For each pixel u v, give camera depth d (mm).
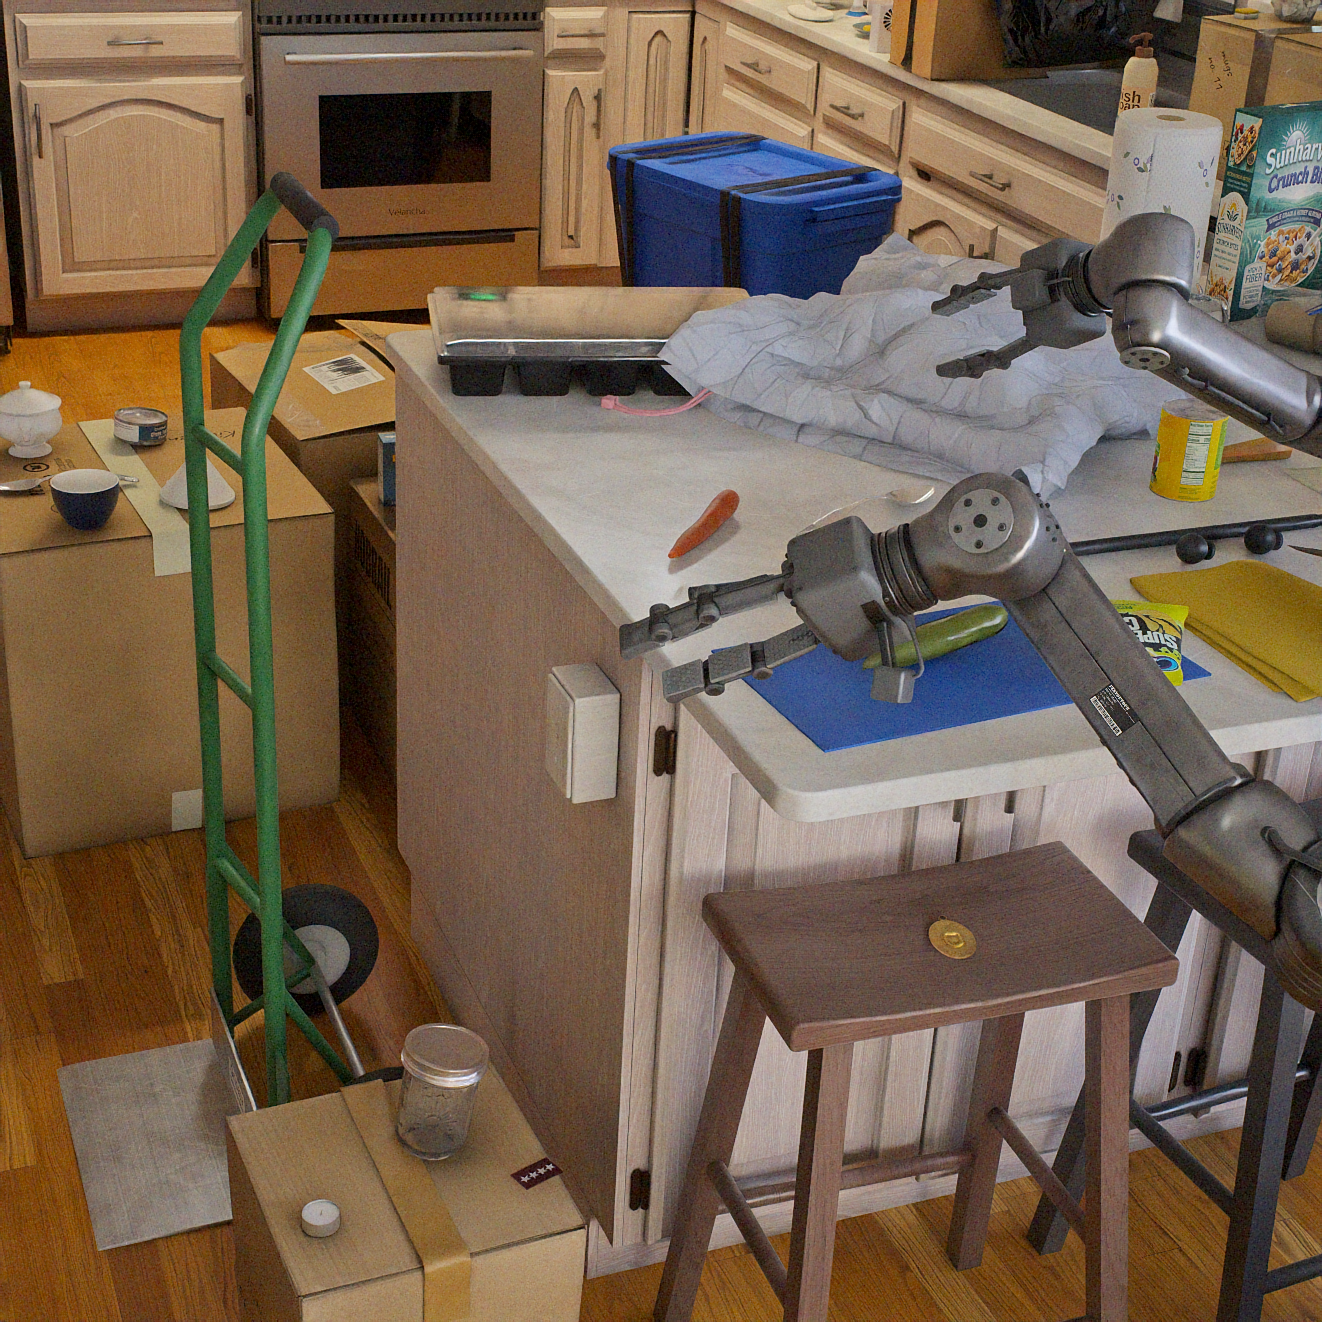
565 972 2515
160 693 3346
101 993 3059
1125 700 1488
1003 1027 2392
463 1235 2179
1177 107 4717
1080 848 2449
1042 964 2125
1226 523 2427
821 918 2179
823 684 2004
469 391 2684
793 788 1827
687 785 2205
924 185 4849
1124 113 3078
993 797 2366
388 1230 2181
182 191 5620
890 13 4963
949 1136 2570
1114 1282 2258
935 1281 2610
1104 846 2461
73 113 5436
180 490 3317
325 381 3841
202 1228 2630
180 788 3433
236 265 2460
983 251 4608
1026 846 2423
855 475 2508
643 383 2770
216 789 2777
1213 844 1427
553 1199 2234
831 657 2057
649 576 2215
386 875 3377
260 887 2463
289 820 3514
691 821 2225
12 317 5413
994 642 2105
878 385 2644
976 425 2532
